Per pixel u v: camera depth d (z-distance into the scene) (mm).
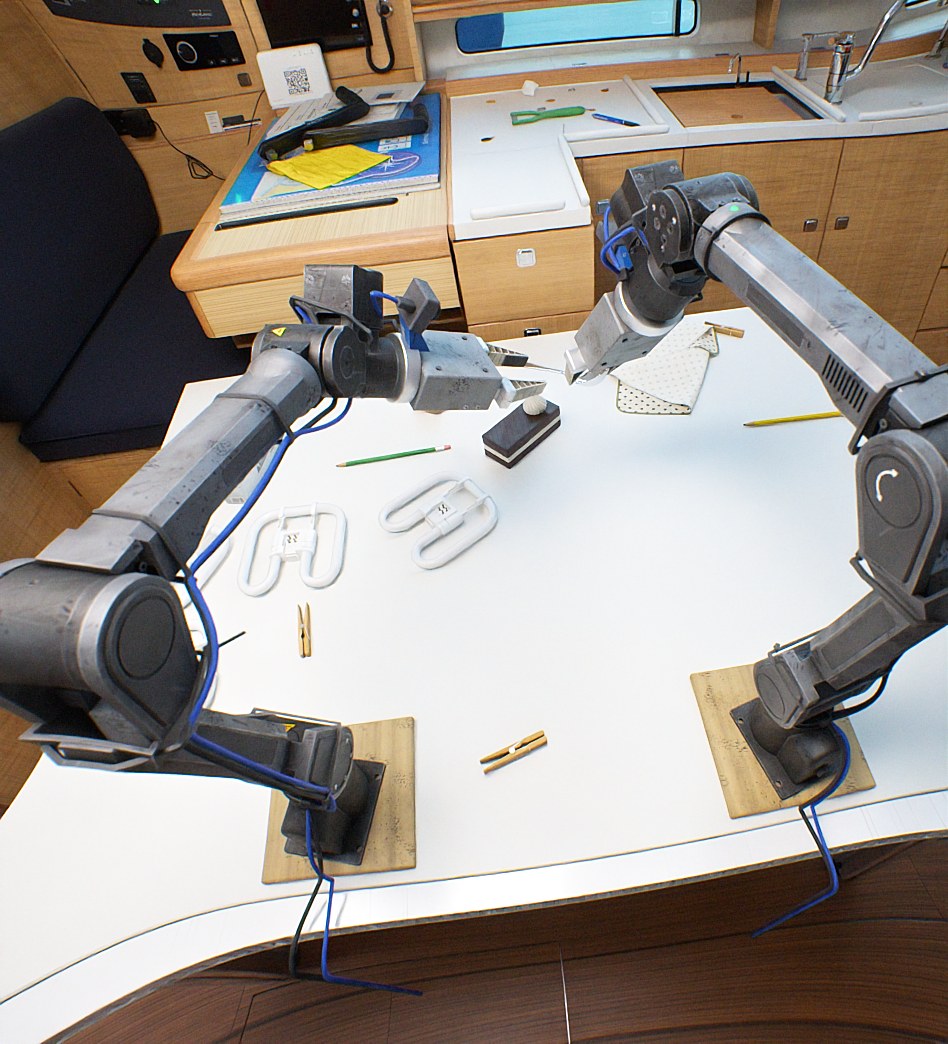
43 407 1277
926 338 1749
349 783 571
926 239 1513
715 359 1069
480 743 663
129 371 1327
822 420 952
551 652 728
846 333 365
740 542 812
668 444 941
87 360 1376
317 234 1133
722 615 744
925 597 359
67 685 285
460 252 1106
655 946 1079
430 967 1081
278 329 500
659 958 1066
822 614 735
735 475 890
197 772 376
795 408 974
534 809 615
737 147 1314
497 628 754
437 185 1224
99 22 1537
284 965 1047
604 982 1050
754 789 601
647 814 603
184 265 1086
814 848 570
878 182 1394
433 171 1241
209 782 648
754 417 967
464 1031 1025
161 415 1238
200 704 330
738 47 1722
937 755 613
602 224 620
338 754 522
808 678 493
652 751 645
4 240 1200
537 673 712
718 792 612
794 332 395
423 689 708
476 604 778
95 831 623
